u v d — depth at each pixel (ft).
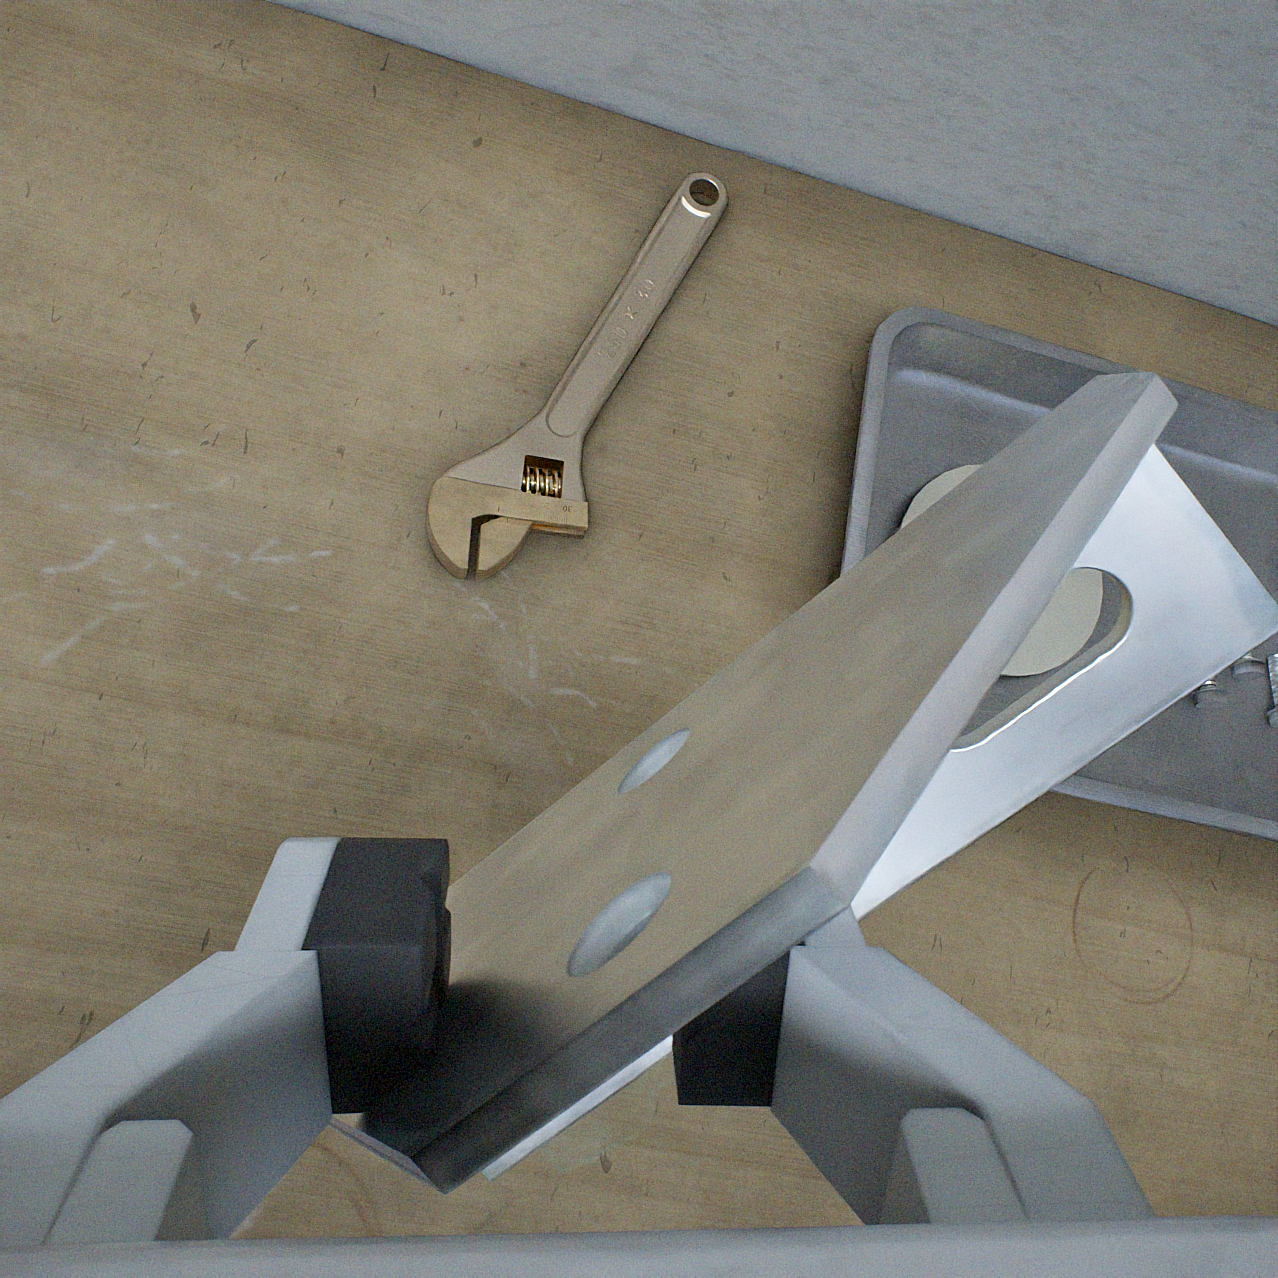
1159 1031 1.586
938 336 1.694
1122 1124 1.535
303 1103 0.283
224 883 1.348
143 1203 0.203
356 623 1.471
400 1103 0.284
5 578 1.384
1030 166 1.781
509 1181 1.334
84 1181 0.206
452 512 1.491
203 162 1.601
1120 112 1.648
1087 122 1.676
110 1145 0.213
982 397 1.791
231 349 1.534
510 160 1.725
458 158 1.704
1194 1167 1.543
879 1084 0.262
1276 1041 1.626
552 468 1.586
